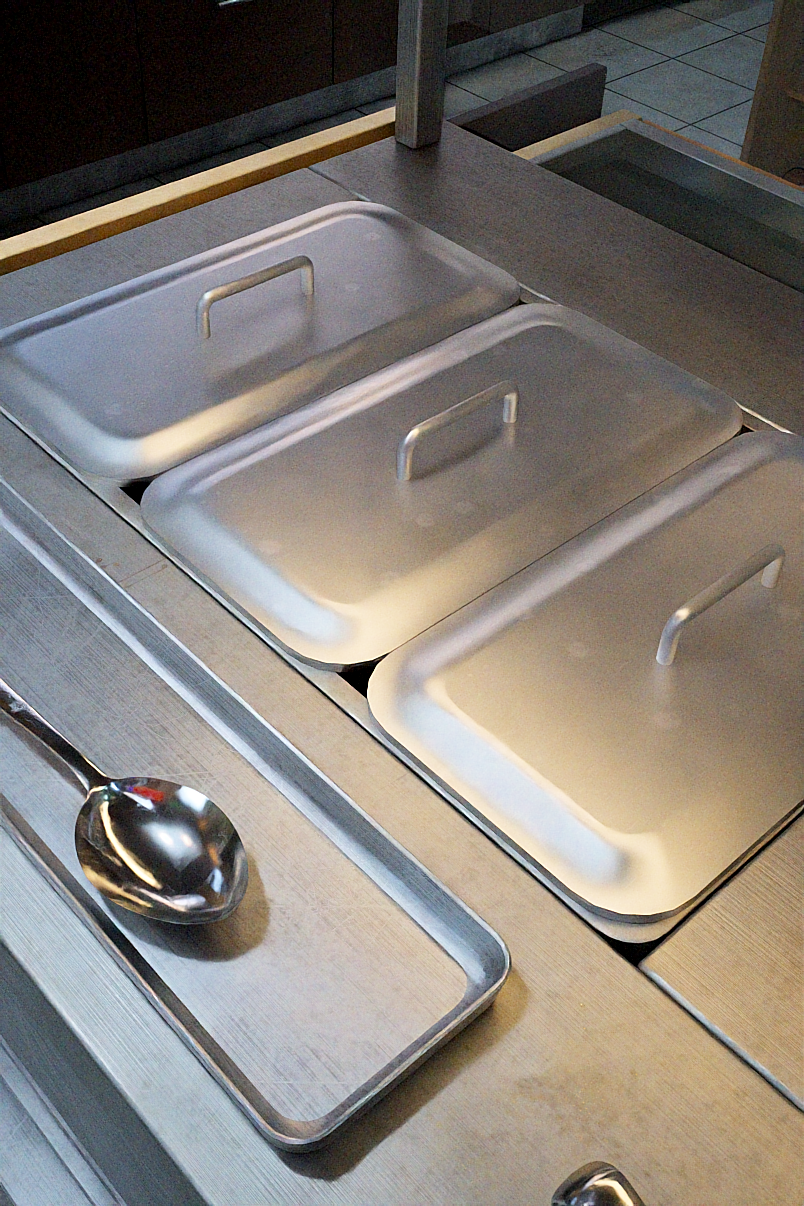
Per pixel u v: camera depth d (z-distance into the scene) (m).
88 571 0.626
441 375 0.764
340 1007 0.478
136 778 0.528
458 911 0.494
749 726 0.575
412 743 0.567
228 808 0.541
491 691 0.584
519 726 0.570
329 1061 0.463
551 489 0.691
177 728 0.572
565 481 0.696
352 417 0.731
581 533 0.673
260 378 0.755
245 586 0.635
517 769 0.553
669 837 0.530
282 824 0.536
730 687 0.591
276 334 0.789
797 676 0.598
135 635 0.608
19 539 0.657
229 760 0.560
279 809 0.542
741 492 0.695
